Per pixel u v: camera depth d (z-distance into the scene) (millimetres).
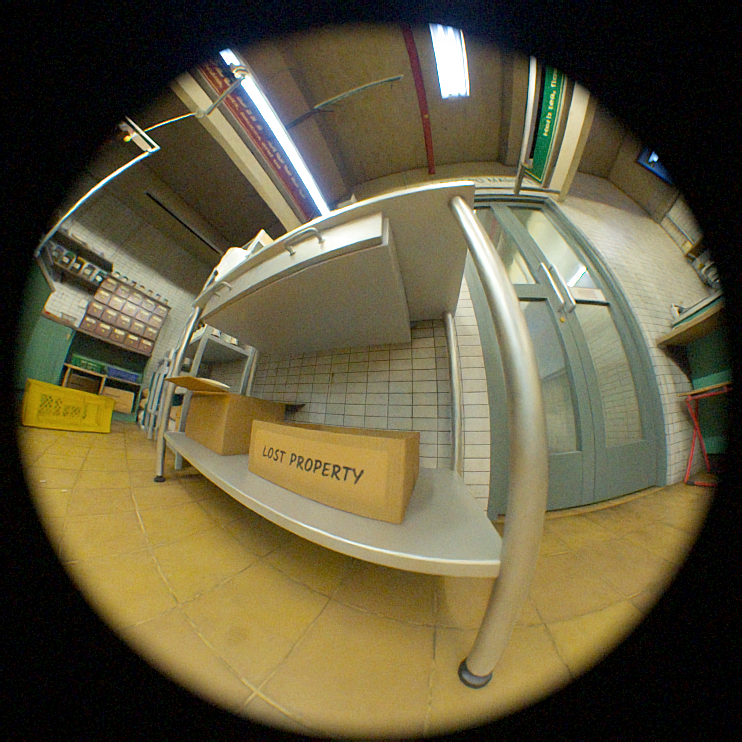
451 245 353
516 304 151
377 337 643
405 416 641
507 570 91
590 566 123
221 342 823
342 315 513
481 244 186
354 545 153
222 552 231
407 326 555
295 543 341
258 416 532
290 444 298
